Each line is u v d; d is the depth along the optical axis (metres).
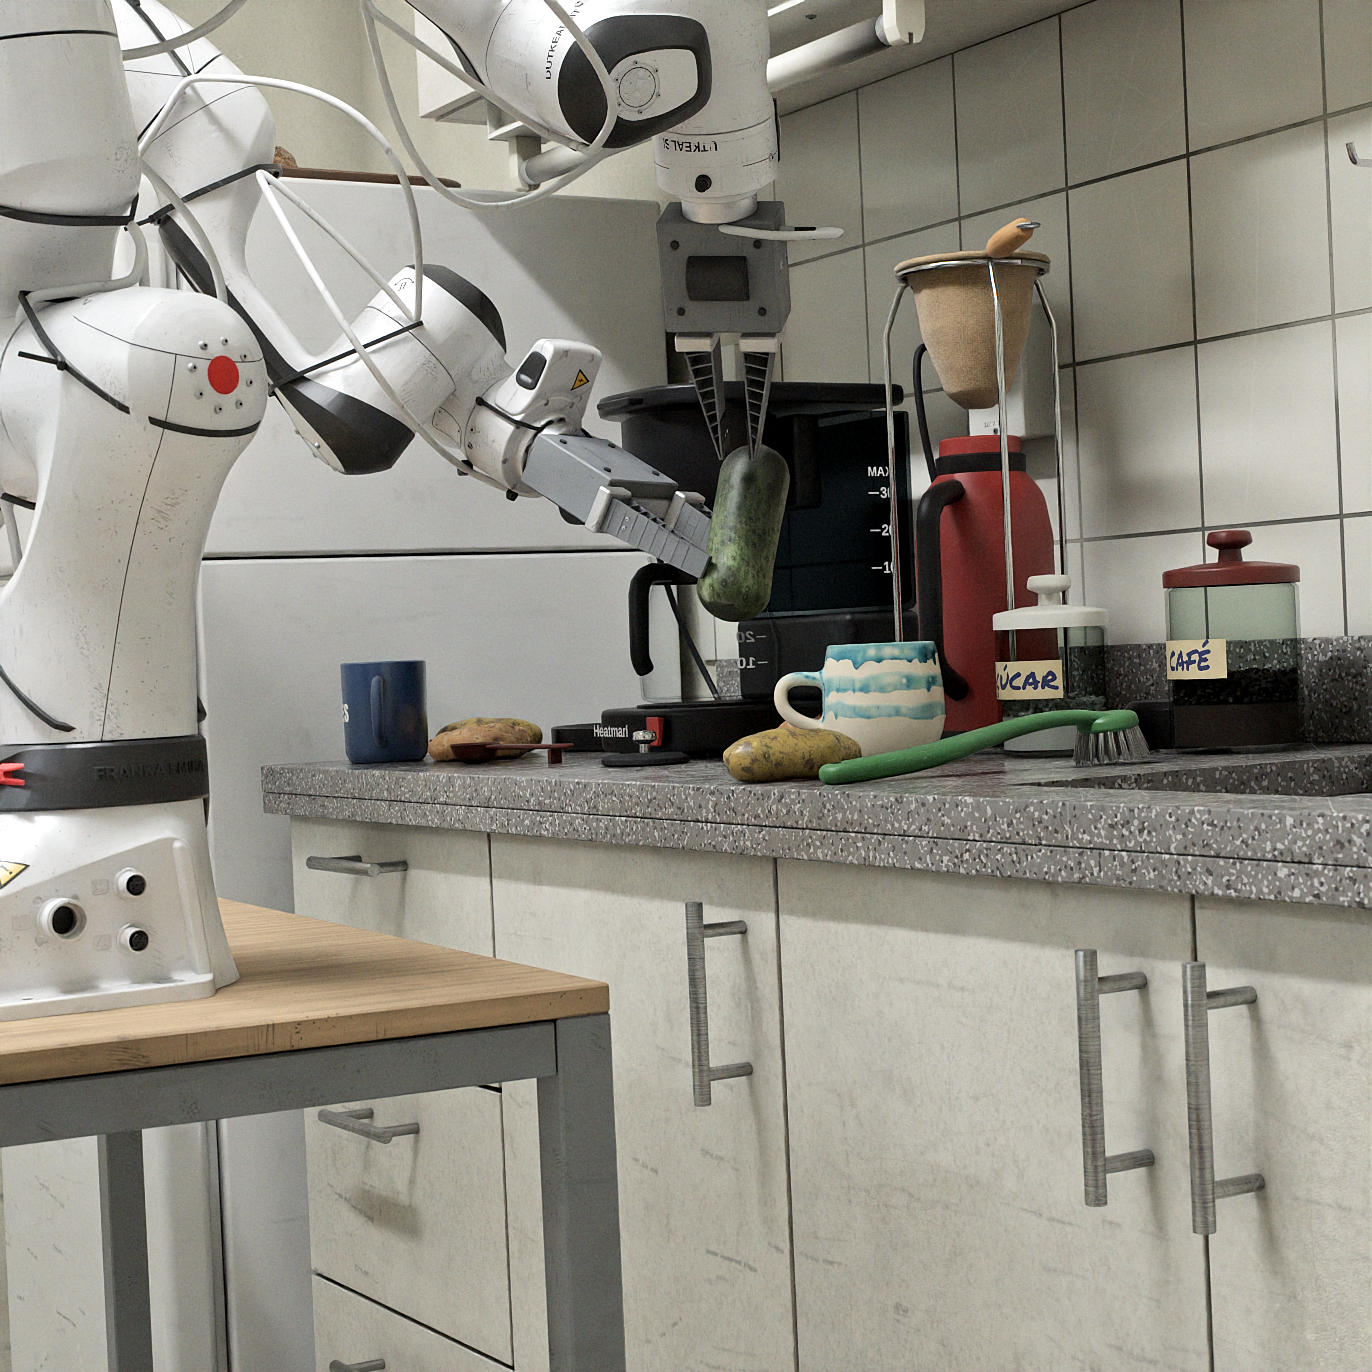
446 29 1.731
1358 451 1.873
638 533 1.921
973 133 2.249
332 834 2.292
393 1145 2.207
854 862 1.543
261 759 2.430
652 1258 1.823
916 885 1.526
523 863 1.970
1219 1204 1.310
